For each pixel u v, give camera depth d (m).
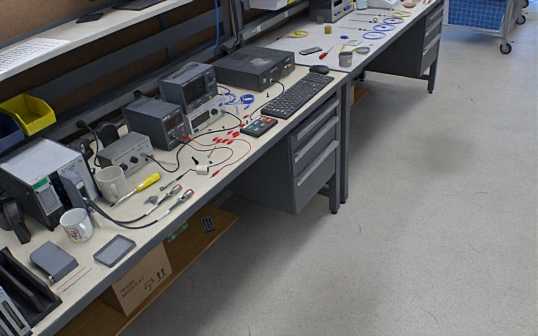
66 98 1.704
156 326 2.034
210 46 2.208
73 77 1.613
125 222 1.288
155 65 2.036
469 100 3.555
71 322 1.900
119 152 1.457
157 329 2.019
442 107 3.499
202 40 2.249
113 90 1.809
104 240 1.246
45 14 1.531
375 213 2.533
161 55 2.049
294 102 1.818
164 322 2.049
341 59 2.097
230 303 2.103
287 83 2.030
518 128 3.136
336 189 2.429
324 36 2.529
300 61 2.242
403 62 3.260
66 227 1.203
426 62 3.291
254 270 2.261
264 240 2.436
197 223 2.375
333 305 2.035
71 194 1.294
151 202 1.371
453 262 2.174
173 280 2.065
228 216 2.397
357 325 1.934
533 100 3.464
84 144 1.516
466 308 1.941
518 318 1.858
